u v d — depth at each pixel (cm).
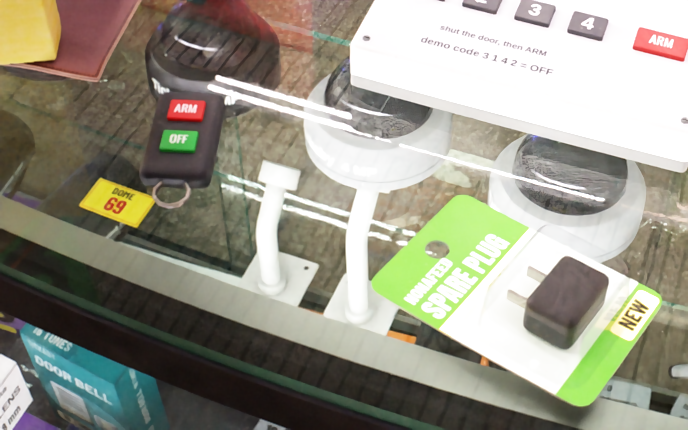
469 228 46.5
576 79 51.0
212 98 48.9
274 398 39.8
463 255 45.2
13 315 42.3
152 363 40.9
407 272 44.0
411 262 44.5
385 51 51.1
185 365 40.2
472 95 51.1
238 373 39.5
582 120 50.5
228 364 39.6
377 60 51.2
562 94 50.3
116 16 54.0
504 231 46.7
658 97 50.8
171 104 47.9
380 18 52.4
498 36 52.4
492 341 41.8
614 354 42.2
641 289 45.1
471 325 42.3
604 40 52.9
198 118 47.5
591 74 51.3
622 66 51.9
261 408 40.6
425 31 52.2
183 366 40.3
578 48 52.4
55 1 50.7
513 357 41.3
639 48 52.5
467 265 44.8
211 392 40.9
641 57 52.4
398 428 38.9
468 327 42.2
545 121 51.0
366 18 52.4
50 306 40.7
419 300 42.9
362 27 52.0
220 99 49.1
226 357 39.3
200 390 41.1
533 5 53.6
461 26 52.6
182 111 47.6
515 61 51.4
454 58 51.2
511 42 52.2
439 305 42.9
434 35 52.0
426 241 45.5
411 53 51.1
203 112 48.0
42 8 48.1
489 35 52.4
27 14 47.9
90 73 50.3
